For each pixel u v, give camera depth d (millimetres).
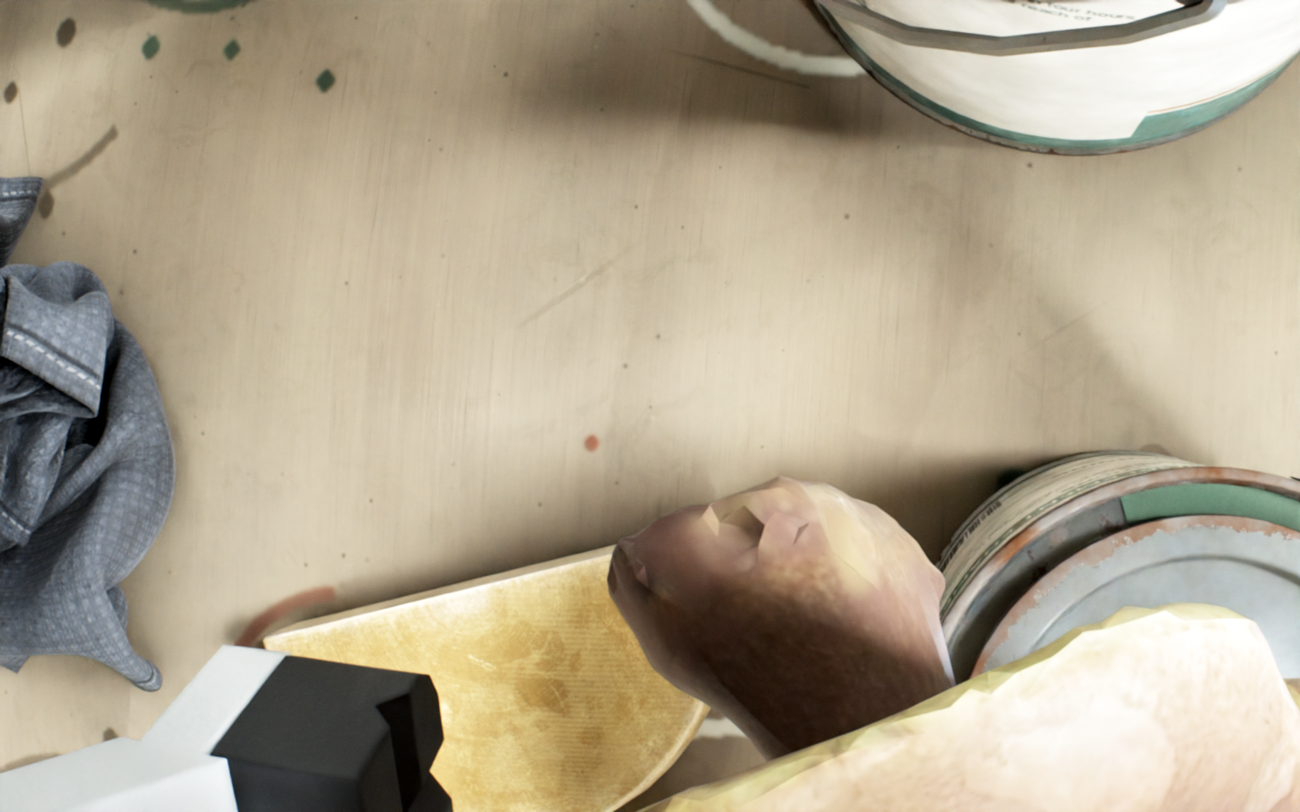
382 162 372
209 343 367
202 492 365
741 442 373
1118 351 378
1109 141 365
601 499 371
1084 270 379
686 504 372
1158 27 225
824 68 379
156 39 370
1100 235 380
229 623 363
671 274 374
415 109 374
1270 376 380
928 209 378
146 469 345
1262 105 384
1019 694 54
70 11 370
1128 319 379
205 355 367
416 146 373
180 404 366
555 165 375
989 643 251
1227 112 378
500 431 370
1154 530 253
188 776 60
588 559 340
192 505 365
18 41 368
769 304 375
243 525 365
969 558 293
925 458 375
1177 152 382
